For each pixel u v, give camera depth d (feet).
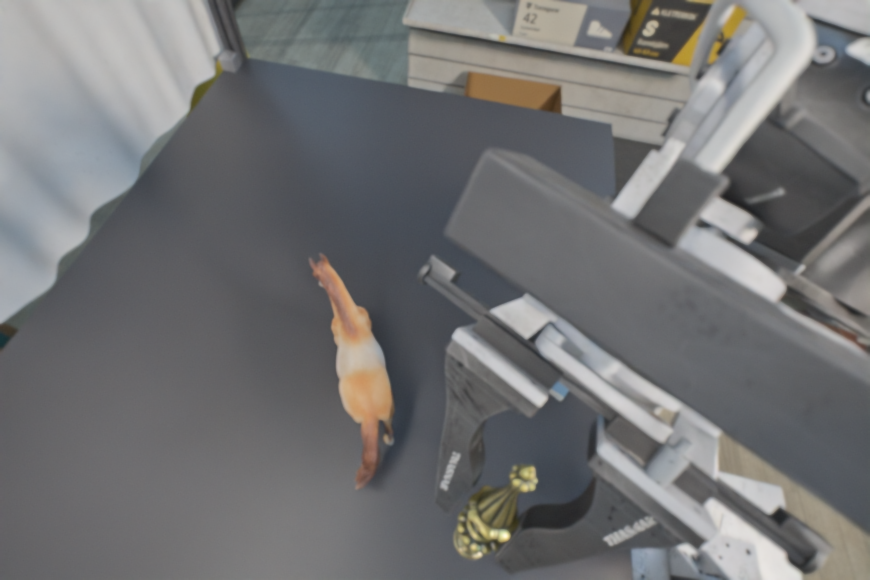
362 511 1.514
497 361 0.523
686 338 0.288
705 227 0.513
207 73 2.679
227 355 1.775
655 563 2.297
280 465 1.572
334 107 2.638
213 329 1.830
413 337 1.877
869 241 0.535
